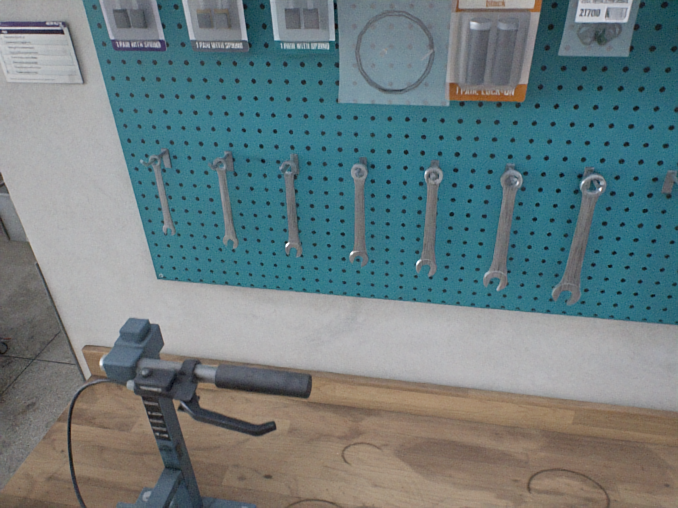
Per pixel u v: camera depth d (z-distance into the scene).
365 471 1.020
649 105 0.714
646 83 0.700
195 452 1.067
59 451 1.079
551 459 1.030
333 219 0.900
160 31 0.735
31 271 3.250
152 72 0.816
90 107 0.894
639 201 0.788
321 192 0.876
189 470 0.895
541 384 1.046
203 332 1.138
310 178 0.866
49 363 2.579
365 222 0.892
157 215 0.962
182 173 0.904
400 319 1.021
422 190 0.841
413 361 1.074
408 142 0.803
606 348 0.971
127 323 0.722
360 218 0.841
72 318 1.190
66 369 2.541
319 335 1.082
